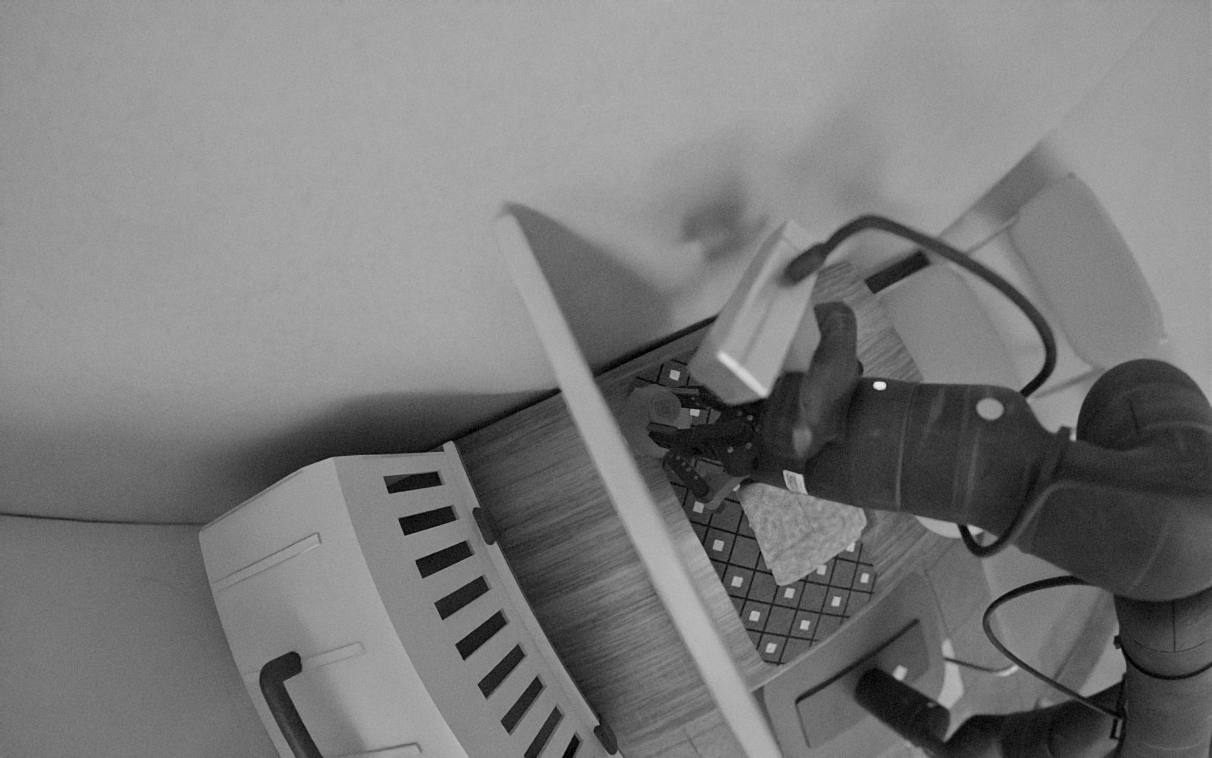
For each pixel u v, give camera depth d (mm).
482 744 153
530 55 95
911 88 170
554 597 361
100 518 136
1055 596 408
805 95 157
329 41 60
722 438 236
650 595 363
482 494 395
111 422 98
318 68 65
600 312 314
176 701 124
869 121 197
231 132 62
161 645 144
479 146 121
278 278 119
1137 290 256
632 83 122
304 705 134
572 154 146
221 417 164
